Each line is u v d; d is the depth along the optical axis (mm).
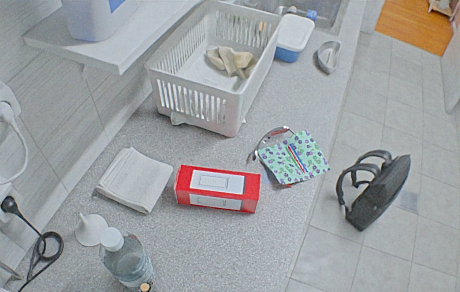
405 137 2242
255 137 1006
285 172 902
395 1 3683
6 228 645
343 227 1791
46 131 695
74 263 730
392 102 2470
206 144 981
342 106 2404
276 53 1236
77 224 789
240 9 1129
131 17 565
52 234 762
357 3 1624
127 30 538
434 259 1654
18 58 548
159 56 959
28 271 701
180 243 786
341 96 1142
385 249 1704
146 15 570
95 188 845
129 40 519
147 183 844
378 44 2988
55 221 795
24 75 578
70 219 803
